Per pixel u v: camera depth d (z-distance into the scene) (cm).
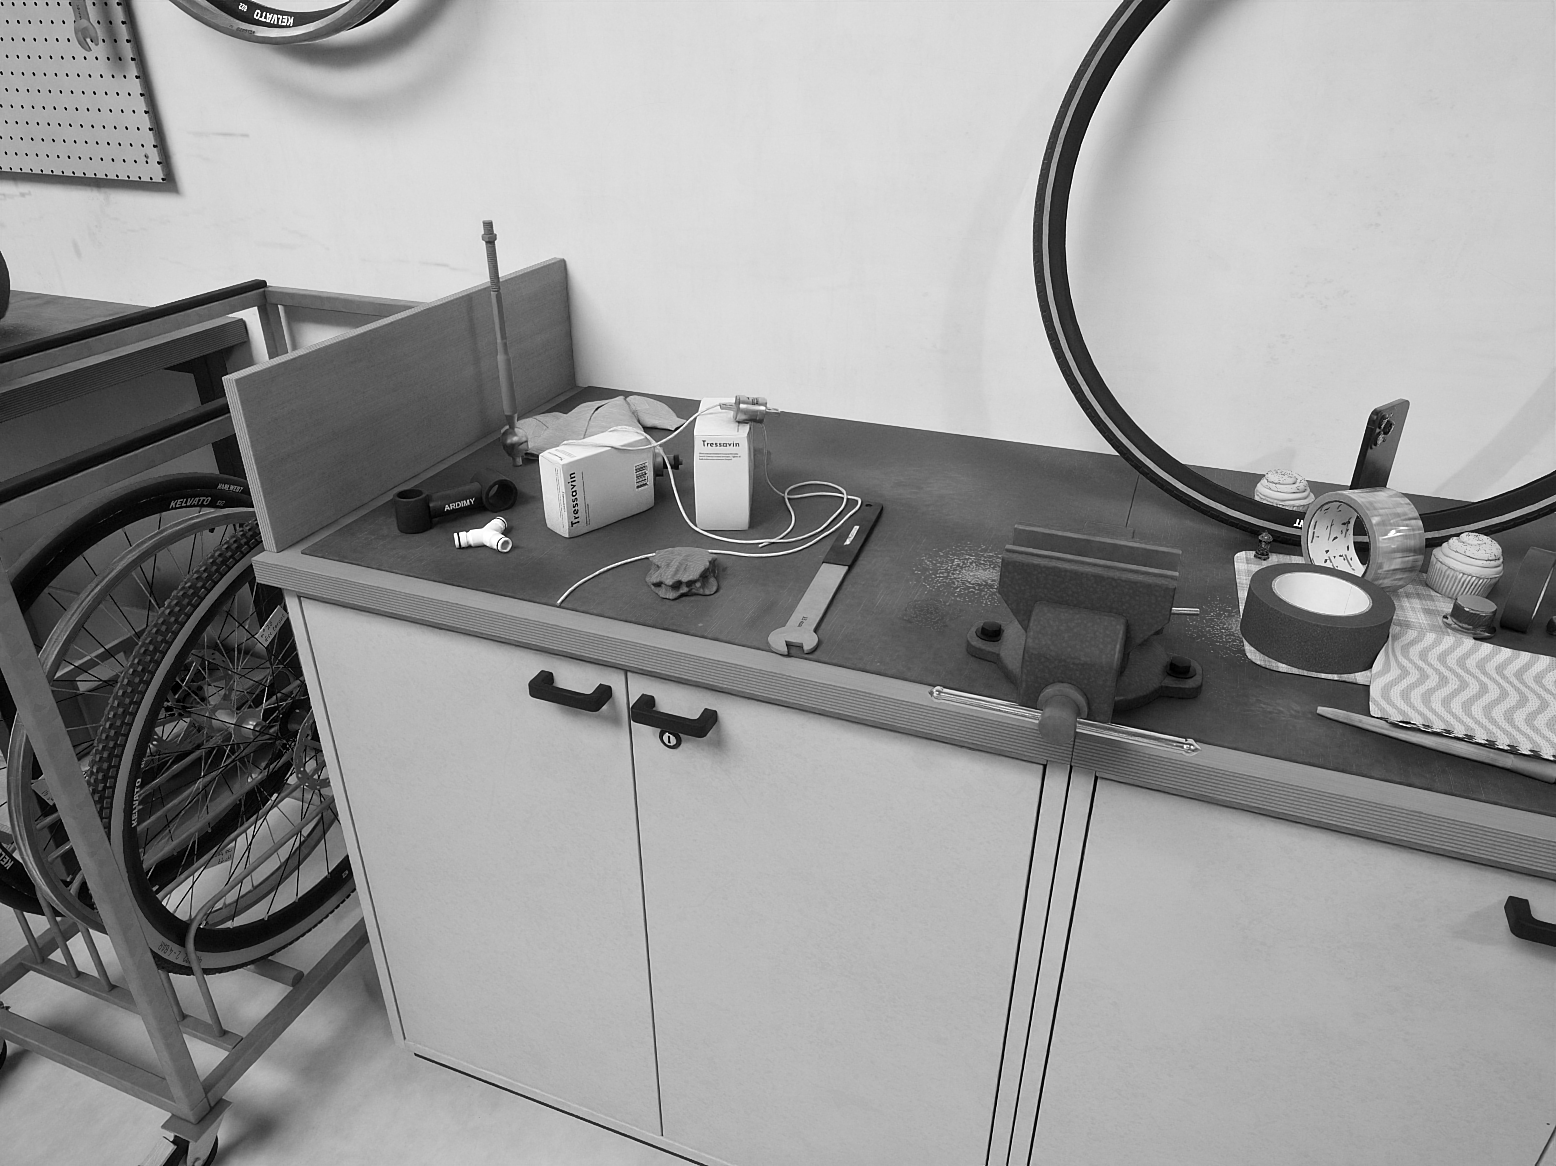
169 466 209.8
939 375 144.2
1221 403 132.5
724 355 154.7
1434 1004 87.6
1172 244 126.7
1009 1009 110.9
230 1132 146.1
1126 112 122.4
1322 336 125.1
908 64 128.6
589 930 124.5
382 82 155.7
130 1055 156.8
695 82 139.0
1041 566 80.3
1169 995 97.3
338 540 117.3
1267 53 115.0
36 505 102.7
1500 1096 89.1
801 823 104.7
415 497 120.1
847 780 100.1
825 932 110.1
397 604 109.1
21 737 129.3
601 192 150.6
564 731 111.3
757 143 139.5
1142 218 126.6
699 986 121.5
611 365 162.5
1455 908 83.2
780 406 155.0
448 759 120.2
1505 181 112.3
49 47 172.3
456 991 140.6
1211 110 119.2
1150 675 90.4
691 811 109.6
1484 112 110.4
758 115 137.9
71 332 147.3
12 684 105.0
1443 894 83.0
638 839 114.7
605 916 122.2
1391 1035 90.4
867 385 148.6
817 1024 116.9
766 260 146.1
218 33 162.3
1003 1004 105.4
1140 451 118.6
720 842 110.0
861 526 118.7
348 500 124.1
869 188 136.7
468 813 123.2
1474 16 107.4
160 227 183.6
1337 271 121.6
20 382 153.5
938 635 99.6
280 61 160.4
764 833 107.1
